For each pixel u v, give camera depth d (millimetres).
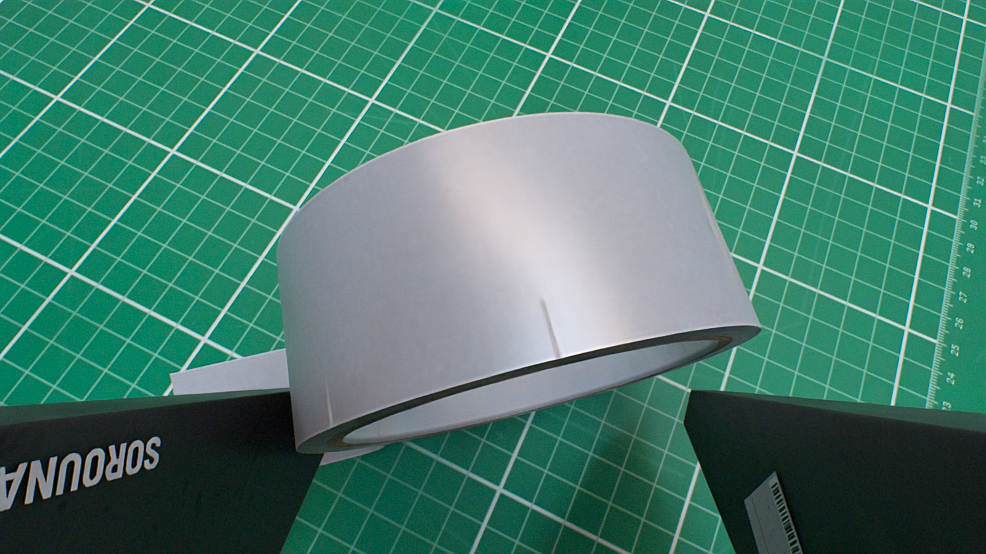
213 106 181
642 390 153
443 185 70
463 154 71
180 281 158
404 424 124
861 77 198
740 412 91
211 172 172
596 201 71
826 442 66
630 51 198
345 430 78
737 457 93
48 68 183
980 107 196
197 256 161
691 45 200
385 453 143
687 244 75
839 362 158
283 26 195
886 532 55
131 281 157
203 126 178
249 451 83
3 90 179
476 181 70
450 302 65
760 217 175
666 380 154
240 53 189
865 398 155
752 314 82
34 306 153
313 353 75
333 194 77
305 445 84
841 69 199
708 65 197
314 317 76
